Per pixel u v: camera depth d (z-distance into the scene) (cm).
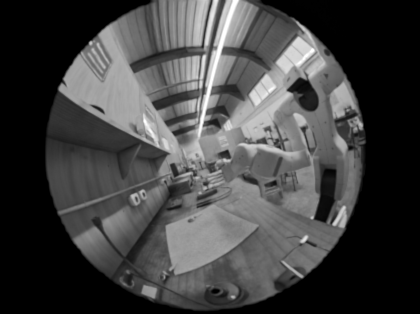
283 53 146.1
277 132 343.4
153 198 70.9
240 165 30.2
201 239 27.1
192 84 424.7
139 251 19.2
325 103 11.8
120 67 44.3
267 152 22.1
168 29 103.2
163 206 76.0
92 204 14.7
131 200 39.5
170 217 52.3
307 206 71.1
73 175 10.0
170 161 193.6
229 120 812.4
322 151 20.6
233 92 508.6
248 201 44.6
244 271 9.0
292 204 98.3
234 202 49.8
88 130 14.8
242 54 227.7
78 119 8.6
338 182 10.1
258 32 124.5
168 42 156.8
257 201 40.6
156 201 73.6
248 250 16.0
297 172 175.5
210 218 41.0
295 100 26.0
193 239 27.9
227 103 726.9
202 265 14.3
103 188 25.3
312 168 140.5
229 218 36.1
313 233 7.0
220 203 54.8
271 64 226.5
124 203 35.6
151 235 32.9
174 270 12.1
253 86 402.0
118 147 38.0
